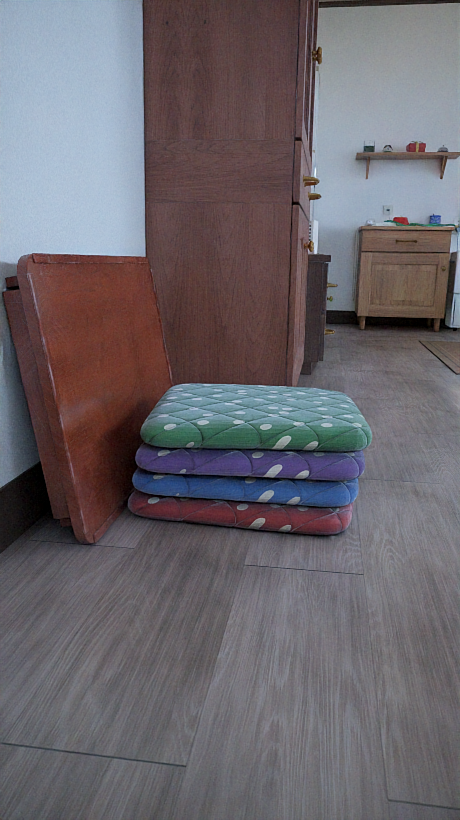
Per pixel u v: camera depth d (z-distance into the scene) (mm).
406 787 610
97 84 1419
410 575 1025
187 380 1906
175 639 841
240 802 590
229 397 1348
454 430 1927
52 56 1191
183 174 1784
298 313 2061
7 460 1095
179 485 1184
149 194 1809
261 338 1849
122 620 884
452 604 940
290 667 787
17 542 1120
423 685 758
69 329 1126
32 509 1186
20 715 697
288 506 1176
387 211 4987
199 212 1799
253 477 1180
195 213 1801
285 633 859
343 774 624
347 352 3565
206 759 640
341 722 695
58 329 1082
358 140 4917
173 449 1180
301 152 1737
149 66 1737
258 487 1163
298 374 2268
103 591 960
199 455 1163
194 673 773
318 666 790
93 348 1223
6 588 964
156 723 688
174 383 1914
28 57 1099
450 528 1211
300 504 1161
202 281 1839
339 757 646
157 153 1782
